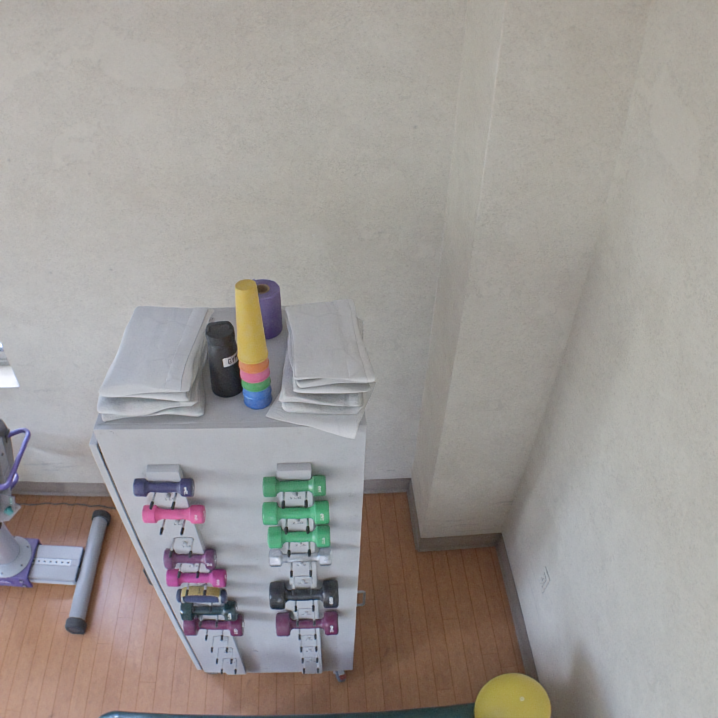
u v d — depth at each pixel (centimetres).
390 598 264.4
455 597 264.7
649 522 146.8
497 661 239.2
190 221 206.2
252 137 187.9
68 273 215.6
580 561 190.2
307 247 216.6
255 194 201.4
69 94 171.8
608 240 169.0
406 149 194.0
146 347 133.4
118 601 256.4
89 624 245.7
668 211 135.3
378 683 232.0
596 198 167.6
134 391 123.8
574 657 189.5
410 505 305.8
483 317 194.6
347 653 212.0
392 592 266.9
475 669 236.6
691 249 126.7
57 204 196.7
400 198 205.9
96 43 162.3
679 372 134.1
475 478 251.0
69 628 236.7
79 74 167.9
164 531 151.4
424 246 219.2
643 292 150.3
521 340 202.1
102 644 238.7
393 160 196.4
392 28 167.3
